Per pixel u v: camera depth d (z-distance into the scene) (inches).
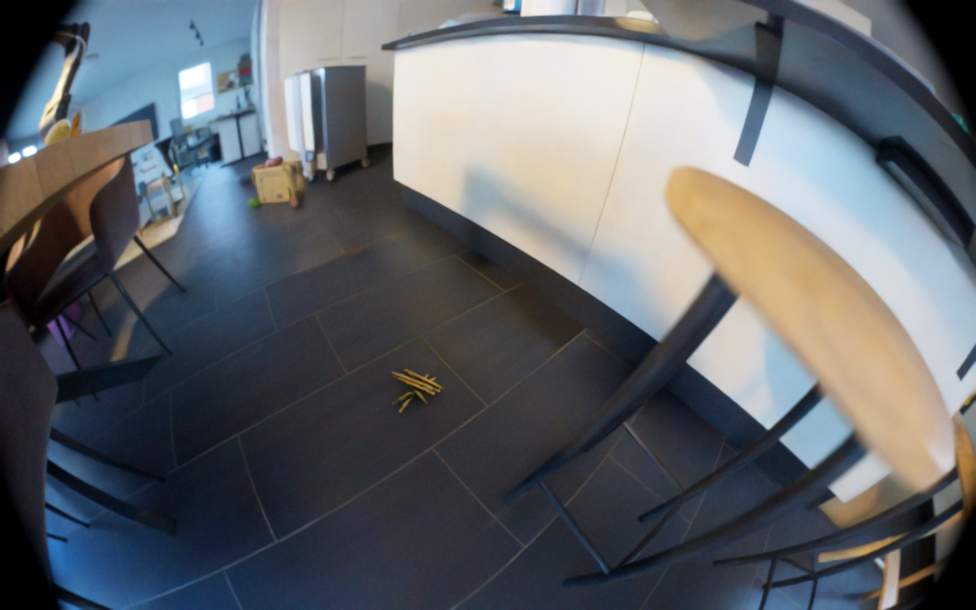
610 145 24.56
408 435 25.16
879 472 8.24
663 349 7.78
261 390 25.30
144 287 32.61
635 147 22.81
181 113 104.05
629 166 24.20
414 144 48.24
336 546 16.53
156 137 94.55
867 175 7.23
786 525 16.74
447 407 27.93
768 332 19.26
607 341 36.70
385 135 98.59
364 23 62.30
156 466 14.55
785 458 20.24
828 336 2.15
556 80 24.76
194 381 23.43
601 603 14.92
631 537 19.24
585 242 32.03
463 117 36.83
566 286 38.39
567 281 37.91
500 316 38.48
